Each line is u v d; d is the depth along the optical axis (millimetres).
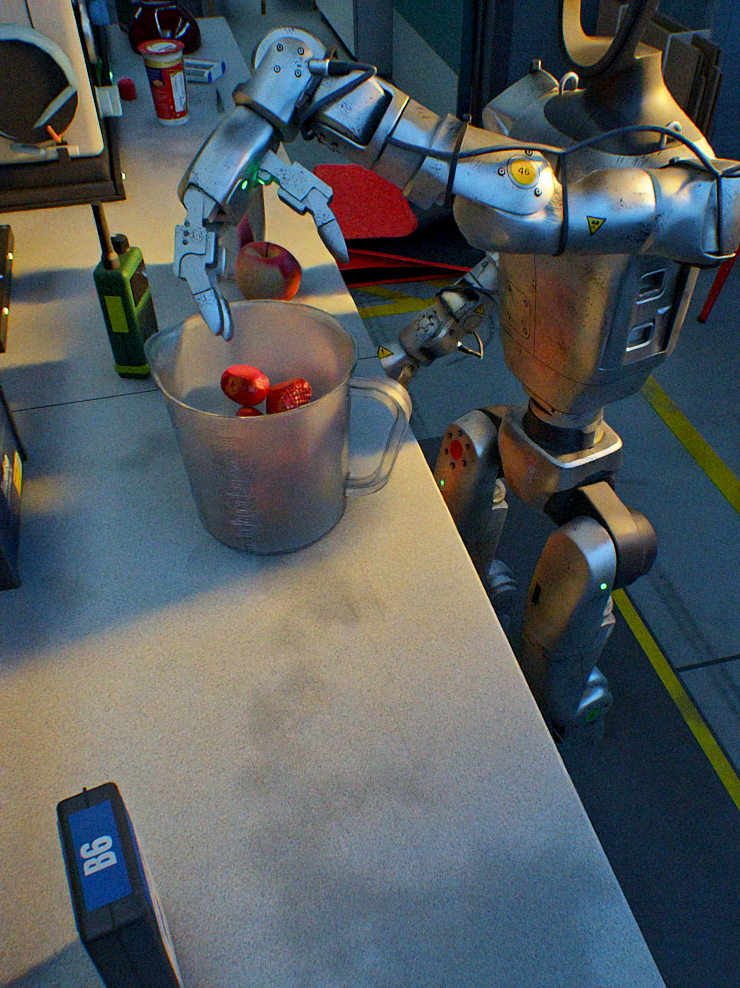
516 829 575
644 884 1443
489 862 560
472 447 1171
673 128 802
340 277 1096
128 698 650
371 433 872
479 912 538
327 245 680
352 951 522
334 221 674
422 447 2247
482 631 692
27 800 593
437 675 662
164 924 496
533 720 634
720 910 1414
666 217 714
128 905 410
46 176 1224
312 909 540
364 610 708
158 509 796
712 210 732
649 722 1660
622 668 1748
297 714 639
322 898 544
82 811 443
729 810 1534
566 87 3234
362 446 858
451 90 3379
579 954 521
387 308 2744
